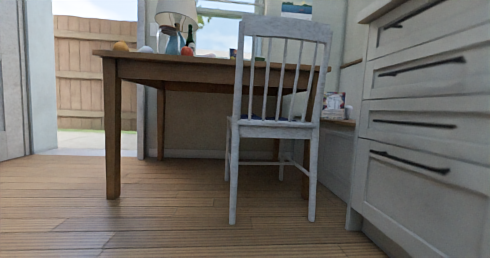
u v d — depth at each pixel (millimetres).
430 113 458
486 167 351
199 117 1621
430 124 414
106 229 671
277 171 1395
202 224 726
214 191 1014
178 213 792
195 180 1151
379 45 622
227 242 635
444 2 438
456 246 396
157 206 838
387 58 580
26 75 1467
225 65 855
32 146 1518
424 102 466
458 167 393
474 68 379
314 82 912
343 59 1668
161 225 708
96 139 2236
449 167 409
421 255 458
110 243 605
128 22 2628
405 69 477
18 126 1398
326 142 1162
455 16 415
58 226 674
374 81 637
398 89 539
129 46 2658
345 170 969
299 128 776
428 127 461
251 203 905
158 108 1471
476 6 380
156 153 1608
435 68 451
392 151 549
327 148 1148
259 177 1254
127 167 1323
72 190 947
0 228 649
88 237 627
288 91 1317
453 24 412
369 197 637
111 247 589
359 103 695
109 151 853
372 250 631
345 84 1599
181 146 1629
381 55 604
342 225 764
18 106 1392
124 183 1059
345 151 975
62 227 670
